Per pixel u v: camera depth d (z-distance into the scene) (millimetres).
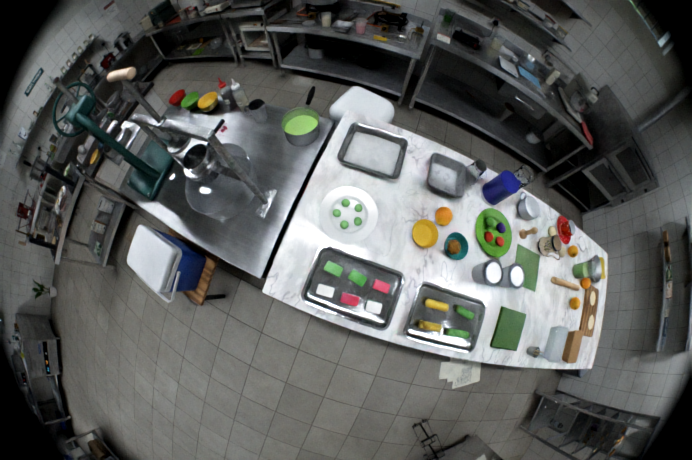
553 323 657
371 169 737
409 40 1277
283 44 1881
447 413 1233
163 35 1844
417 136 833
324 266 677
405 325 624
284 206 783
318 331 1380
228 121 876
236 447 1028
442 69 1873
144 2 1035
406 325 624
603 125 935
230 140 847
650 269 614
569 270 728
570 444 581
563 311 673
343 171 767
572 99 1007
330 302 650
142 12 1151
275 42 1524
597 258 723
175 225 733
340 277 672
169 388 1104
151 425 910
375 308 624
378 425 1199
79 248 1276
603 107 895
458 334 619
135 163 586
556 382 1267
